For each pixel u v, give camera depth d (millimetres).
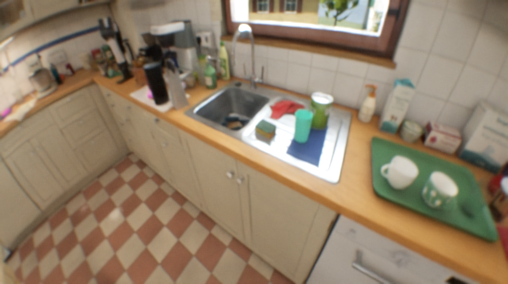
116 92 1249
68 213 1489
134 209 1544
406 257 470
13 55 1146
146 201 1607
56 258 1180
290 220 745
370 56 771
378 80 785
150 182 1775
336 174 588
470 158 590
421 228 437
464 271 359
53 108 1301
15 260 1078
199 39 1234
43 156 1301
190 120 867
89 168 1704
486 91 545
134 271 1173
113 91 1286
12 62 1154
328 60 875
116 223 1439
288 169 615
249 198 854
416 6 583
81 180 1689
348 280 721
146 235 1370
